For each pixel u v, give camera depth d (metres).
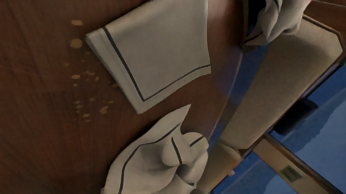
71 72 0.113
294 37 0.357
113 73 0.128
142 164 0.247
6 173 0.138
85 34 0.099
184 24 0.139
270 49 0.432
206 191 1.011
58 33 0.095
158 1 0.111
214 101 0.293
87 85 0.127
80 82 0.122
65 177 0.186
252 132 0.556
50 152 0.149
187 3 0.124
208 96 0.265
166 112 0.222
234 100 0.353
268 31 0.160
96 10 0.098
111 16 0.105
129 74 0.140
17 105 0.108
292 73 0.418
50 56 0.100
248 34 0.213
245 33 0.207
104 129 0.171
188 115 0.268
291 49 0.388
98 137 0.174
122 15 0.108
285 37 0.367
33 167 0.150
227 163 0.884
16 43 0.088
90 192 0.245
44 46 0.095
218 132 0.451
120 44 0.117
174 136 0.261
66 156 0.165
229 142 0.593
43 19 0.087
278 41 0.399
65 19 0.092
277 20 0.168
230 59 0.228
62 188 0.197
